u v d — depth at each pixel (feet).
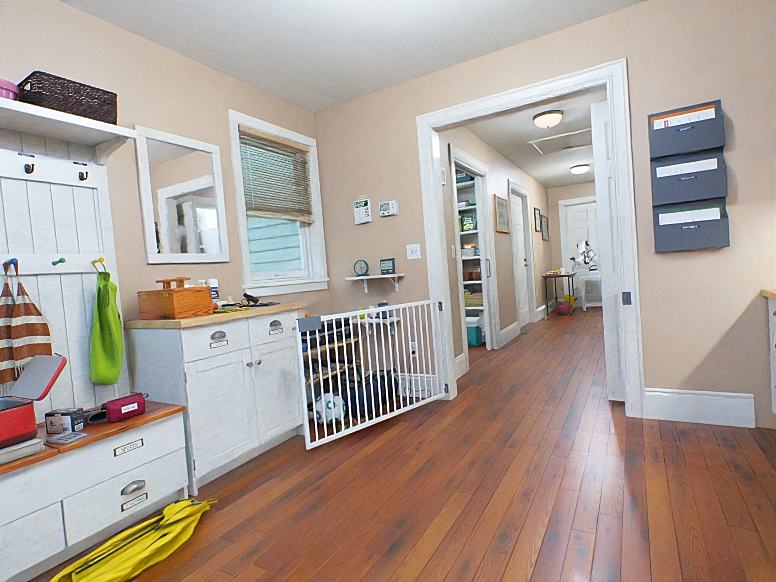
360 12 7.569
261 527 5.695
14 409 4.865
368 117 11.090
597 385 10.738
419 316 9.891
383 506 5.969
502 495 6.010
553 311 26.496
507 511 5.613
